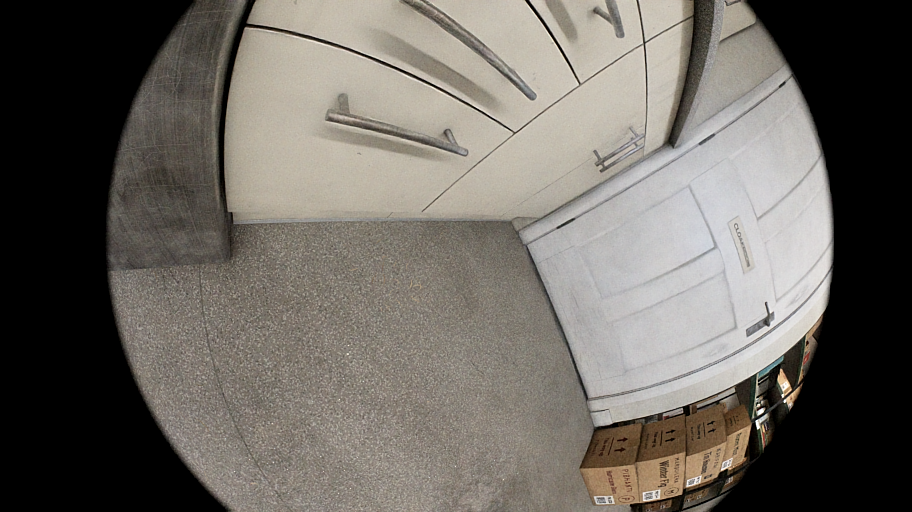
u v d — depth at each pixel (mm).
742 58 341
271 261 383
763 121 375
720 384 542
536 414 708
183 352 166
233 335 266
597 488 617
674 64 275
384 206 456
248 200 248
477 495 398
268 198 270
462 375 595
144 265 120
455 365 597
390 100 232
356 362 425
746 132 465
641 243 868
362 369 426
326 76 166
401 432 402
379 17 135
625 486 530
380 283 560
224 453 124
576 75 285
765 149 409
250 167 205
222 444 134
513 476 499
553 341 1011
